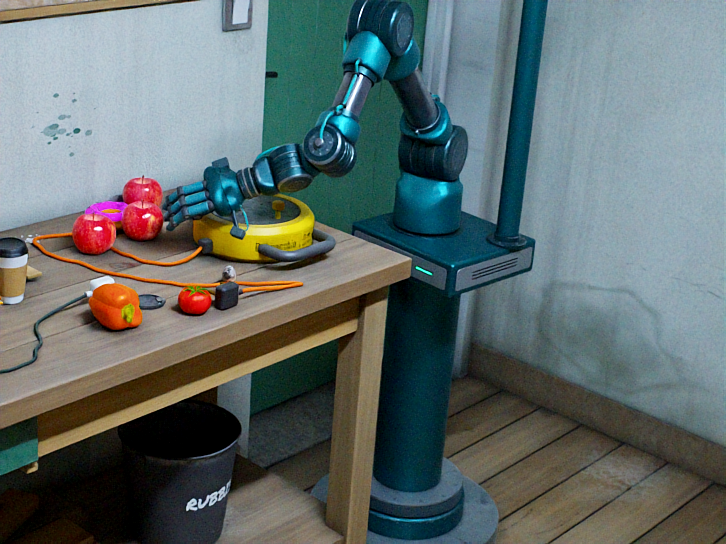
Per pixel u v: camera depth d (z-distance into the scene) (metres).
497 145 3.890
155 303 2.367
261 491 3.015
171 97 2.884
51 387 2.053
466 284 2.865
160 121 2.882
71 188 2.753
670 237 3.573
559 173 3.766
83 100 2.707
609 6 3.530
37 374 2.087
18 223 2.678
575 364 3.888
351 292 2.557
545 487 3.559
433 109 2.822
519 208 2.921
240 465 3.114
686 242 3.544
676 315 3.618
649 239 3.618
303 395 3.945
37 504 2.717
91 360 2.146
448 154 2.886
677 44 3.423
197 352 2.279
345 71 2.529
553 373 3.951
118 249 2.601
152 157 2.896
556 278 3.861
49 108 2.649
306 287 2.494
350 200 3.834
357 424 2.763
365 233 2.990
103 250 2.556
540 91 3.743
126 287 2.266
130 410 2.268
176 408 2.870
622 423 3.809
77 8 2.606
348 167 2.508
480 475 3.593
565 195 3.770
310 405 3.890
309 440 3.697
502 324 4.039
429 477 3.219
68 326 2.258
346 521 2.854
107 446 3.065
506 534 3.333
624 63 3.541
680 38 3.414
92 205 2.723
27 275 2.398
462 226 3.035
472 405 3.974
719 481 3.636
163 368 2.228
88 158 2.763
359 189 3.846
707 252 3.508
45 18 2.576
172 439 2.887
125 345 2.207
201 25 2.886
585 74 3.630
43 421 2.126
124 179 2.855
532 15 2.754
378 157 3.868
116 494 2.958
